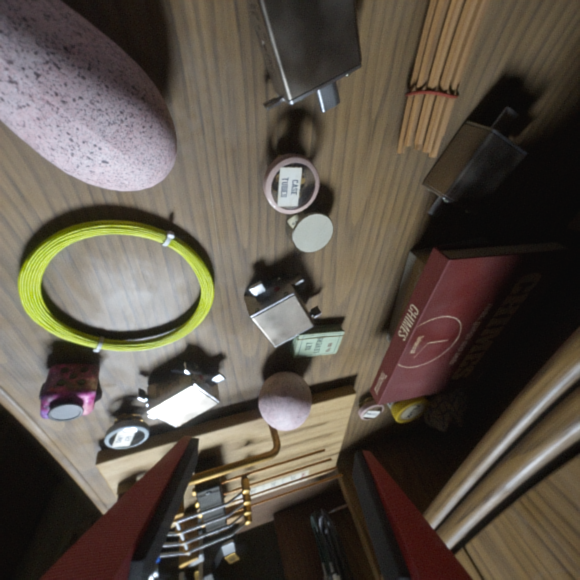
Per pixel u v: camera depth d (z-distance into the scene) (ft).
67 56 0.425
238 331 1.039
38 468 4.164
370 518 0.240
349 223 0.908
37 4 0.427
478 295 0.940
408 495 1.765
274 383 1.120
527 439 0.651
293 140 0.723
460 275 0.858
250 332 1.059
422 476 1.841
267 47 0.554
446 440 2.004
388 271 1.078
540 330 1.508
